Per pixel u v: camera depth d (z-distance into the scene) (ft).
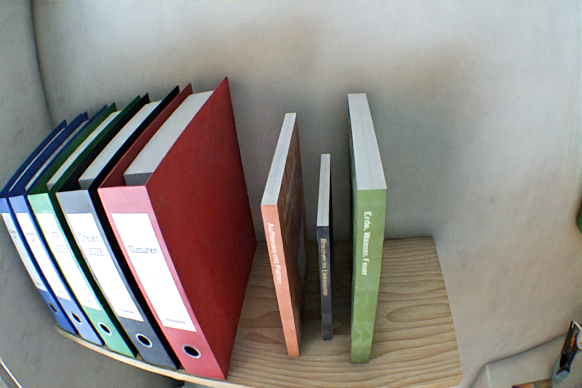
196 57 1.657
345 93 1.676
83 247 1.136
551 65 1.291
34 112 1.728
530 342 2.749
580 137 1.447
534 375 2.532
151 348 1.484
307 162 1.924
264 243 2.258
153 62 1.686
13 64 1.361
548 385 2.305
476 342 2.727
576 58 1.174
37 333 1.647
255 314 1.818
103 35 1.595
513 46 1.329
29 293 1.632
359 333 1.363
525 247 2.033
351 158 1.438
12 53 1.316
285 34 1.550
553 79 1.332
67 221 1.072
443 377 1.333
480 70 1.462
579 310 2.436
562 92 1.348
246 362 1.585
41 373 1.575
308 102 1.731
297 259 1.574
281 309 1.382
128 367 2.918
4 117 1.354
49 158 1.464
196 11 1.516
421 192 1.924
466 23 1.348
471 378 3.154
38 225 1.187
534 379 2.492
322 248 1.301
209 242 1.424
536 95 1.430
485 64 1.436
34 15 1.457
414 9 1.378
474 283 2.285
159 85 1.762
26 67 1.538
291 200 1.420
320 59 1.598
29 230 1.190
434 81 1.556
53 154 1.495
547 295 2.306
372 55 1.547
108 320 1.433
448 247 2.122
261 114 1.800
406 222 2.056
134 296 1.247
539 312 2.448
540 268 2.130
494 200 1.868
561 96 1.365
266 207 1.104
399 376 1.403
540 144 1.584
